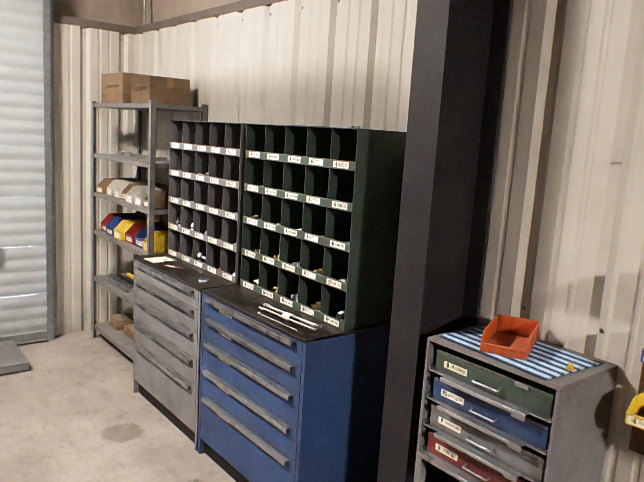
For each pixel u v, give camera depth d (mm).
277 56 3438
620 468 2035
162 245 4092
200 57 4135
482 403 2044
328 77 3109
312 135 2785
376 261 2694
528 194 2257
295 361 2560
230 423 2979
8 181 4523
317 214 2883
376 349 2764
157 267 3602
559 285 2171
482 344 2048
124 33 4933
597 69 2018
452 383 2086
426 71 2144
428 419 2244
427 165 2166
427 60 2137
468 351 2060
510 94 2281
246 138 3165
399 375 2337
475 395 2013
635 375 1979
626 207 1980
